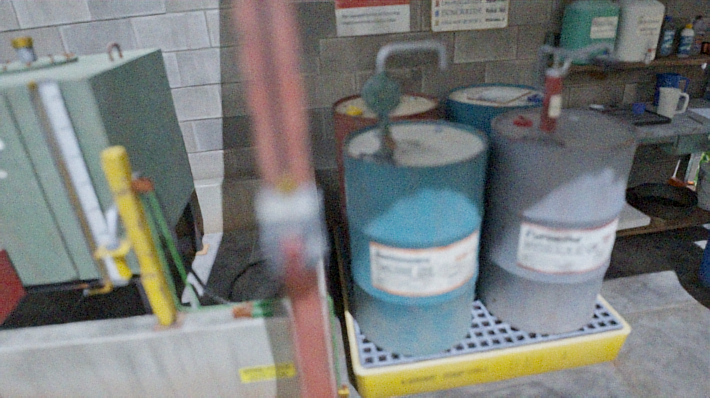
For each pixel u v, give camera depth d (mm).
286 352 1504
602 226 1597
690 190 2670
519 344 1795
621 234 2446
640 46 2240
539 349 1778
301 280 707
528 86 2369
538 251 1669
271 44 522
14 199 1440
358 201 1578
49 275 1591
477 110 2059
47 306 2091
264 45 519
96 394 1495
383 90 1349
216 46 2297
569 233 1593
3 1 2060
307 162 617
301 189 623
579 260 1648
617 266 2539
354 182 1562
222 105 2446
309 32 2322
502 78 2563
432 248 1531
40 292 2203
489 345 1803
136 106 1667
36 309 2073
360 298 1826
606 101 2712
